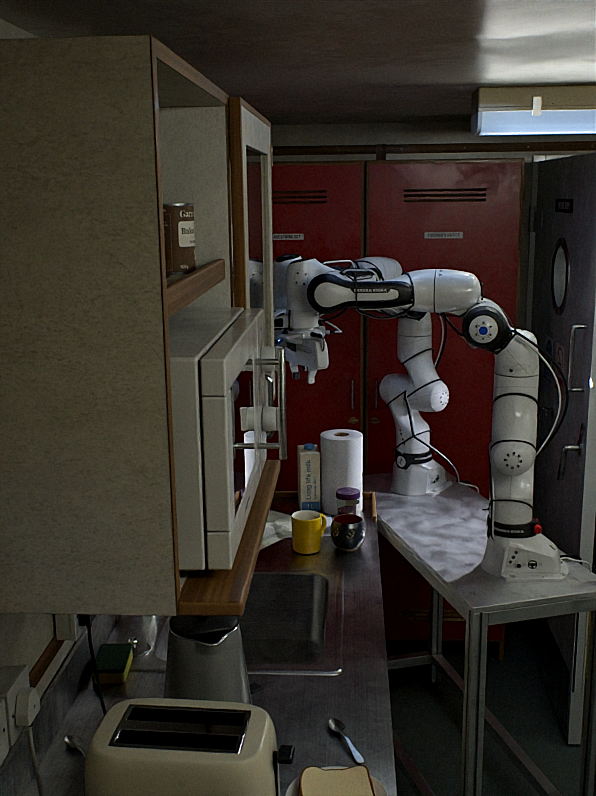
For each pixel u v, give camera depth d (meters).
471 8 1.340
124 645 1.827
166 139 1.443
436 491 2.982
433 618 3.350
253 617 2.273
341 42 1.630
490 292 3.267
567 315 3.055
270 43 1.631
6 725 1.288
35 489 1.000
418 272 2.257
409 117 3.328
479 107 2.379
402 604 3.561
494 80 2.231
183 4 1.284
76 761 1.516
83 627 1.658
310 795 1.370
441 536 2.619
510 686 3.420
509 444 2.210
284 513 2.673
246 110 1.522
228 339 1.148
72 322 0.955
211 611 1.020
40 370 0.969
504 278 3.253
